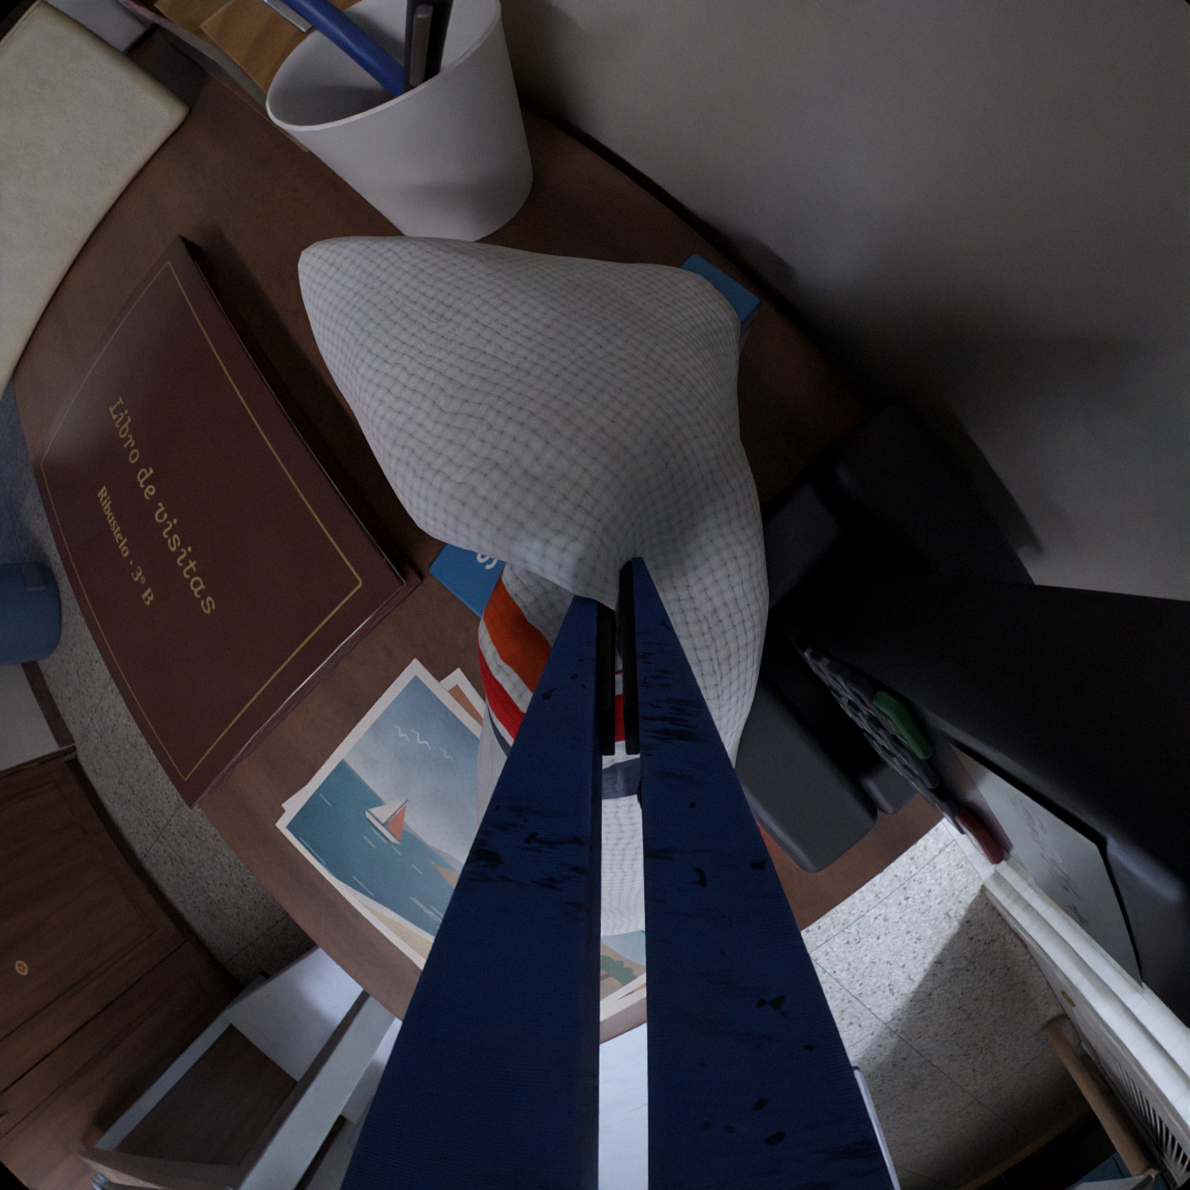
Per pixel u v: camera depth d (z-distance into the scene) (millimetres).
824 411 169
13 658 956
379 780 187
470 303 96
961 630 65
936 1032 983
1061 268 72
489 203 154
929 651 69
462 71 92
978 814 72
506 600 102
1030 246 75
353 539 166
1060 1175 711
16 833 783
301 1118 243
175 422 171
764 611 110
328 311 99
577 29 117
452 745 184
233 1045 934
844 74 75
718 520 101
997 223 78
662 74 117
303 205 180
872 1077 1007
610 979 185
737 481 102
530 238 173
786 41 76
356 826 190
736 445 103
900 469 121
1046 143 51
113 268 192
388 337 93
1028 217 69
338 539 167
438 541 183
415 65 77
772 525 140
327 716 191
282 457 167
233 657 174
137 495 175
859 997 994
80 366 197
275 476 168
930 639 71
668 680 72
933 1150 1013
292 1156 205
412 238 102
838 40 66
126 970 836
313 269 98
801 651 123
